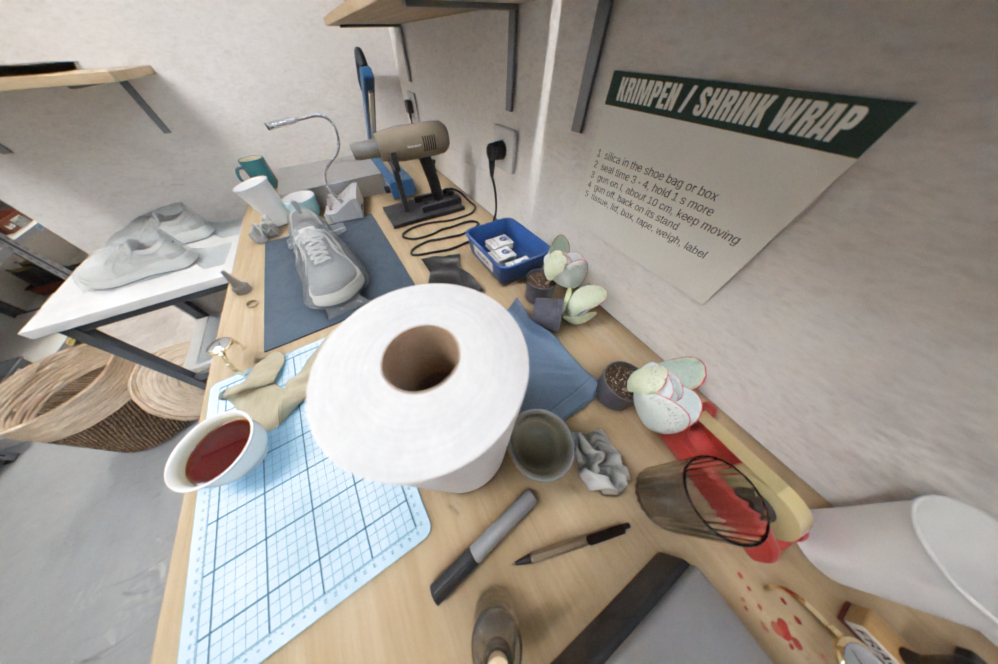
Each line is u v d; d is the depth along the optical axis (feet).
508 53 1.328
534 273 1.520
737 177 0.747
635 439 1.021
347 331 0.468
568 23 1.020
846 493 0.826
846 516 0.698
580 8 0.957
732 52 0.668
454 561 0.762
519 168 1.706
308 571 0.765
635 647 0.549
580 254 1.527
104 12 1.891
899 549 0.575
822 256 0.674
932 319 0.561
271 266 1.819
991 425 0.544
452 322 0.480
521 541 0.818
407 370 0.542
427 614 0.712
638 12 0.808
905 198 0.533
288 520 0.850
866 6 0.487
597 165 1.152
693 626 0.567
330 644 0.675
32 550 2.894
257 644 0.668
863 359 0.679
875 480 0.750
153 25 2.028
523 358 0.425
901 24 0.465
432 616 0.709
